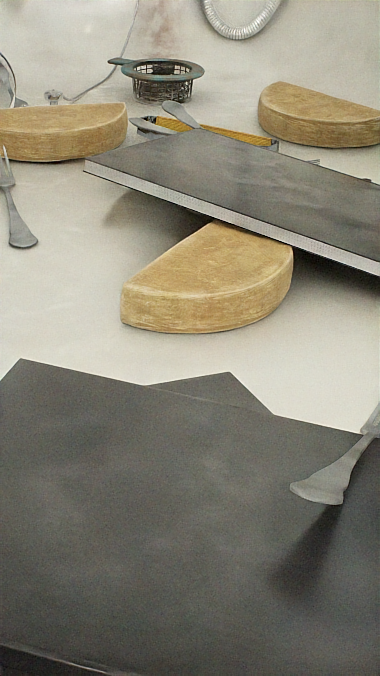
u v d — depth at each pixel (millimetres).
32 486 352
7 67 794
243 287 518
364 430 432
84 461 370
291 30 1044
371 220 609
